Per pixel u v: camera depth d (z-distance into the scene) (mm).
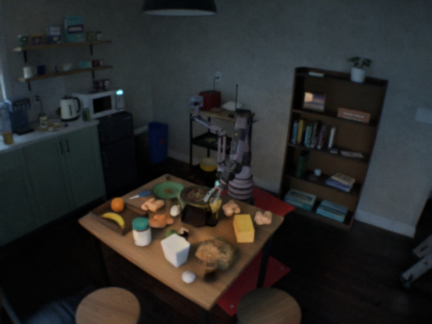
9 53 2167
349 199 2693
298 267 2115
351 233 2499
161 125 3884
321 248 2318
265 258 1557
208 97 2941
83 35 2617
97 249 1455
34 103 2504
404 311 1640
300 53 2538
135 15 3227
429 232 2451
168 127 3886
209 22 2981
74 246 2230
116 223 1368
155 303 1773
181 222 1413
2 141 1924
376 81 2199
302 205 2767
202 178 3476
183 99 3568
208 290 1017
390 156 2344
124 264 2094
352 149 2524
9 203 1991
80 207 2700
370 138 2389
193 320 1664
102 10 2833
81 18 2533
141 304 1756
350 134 2492
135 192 1663
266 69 2798
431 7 1749
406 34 1938
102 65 2900
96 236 1429
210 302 964
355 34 2185
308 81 2567
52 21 2412
